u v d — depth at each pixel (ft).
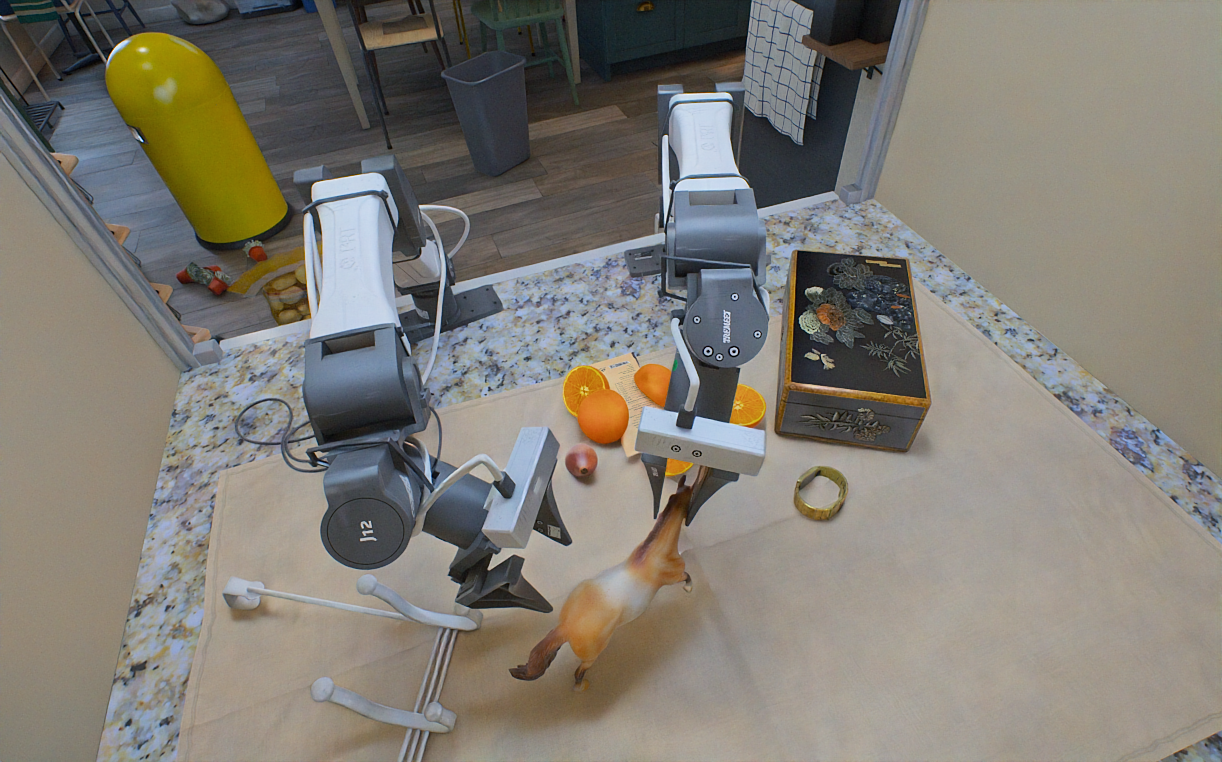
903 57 3.231
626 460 2.600
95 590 2.136
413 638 2.138
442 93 11.528
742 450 1.396
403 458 1.438
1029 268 2.933
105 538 2.257
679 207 1.665
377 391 1.468
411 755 1.858
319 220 1.939
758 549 2.289
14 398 2.019
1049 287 2.859
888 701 1.917
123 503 2.412
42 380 2.167
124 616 2.241
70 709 1.894
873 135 3.594
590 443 2.650
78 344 2.412
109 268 2.701
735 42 12.035
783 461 2.551
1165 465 2.435
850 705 1.915
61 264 2.447
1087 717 1.855
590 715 1.939
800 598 2.154
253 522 2.499
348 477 1.304
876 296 2.714
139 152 10.543
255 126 10.998
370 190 1.794
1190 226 2.246
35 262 2.301
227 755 1.922
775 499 2.430
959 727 1.857
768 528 2.346
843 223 3.700
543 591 2.223
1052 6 2.502
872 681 1.958
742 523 2.367
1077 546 2.225
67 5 11.602
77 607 2.035
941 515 2.341
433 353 2.552
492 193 8.908
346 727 1.956
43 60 14.030
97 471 2.316
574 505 2.446
